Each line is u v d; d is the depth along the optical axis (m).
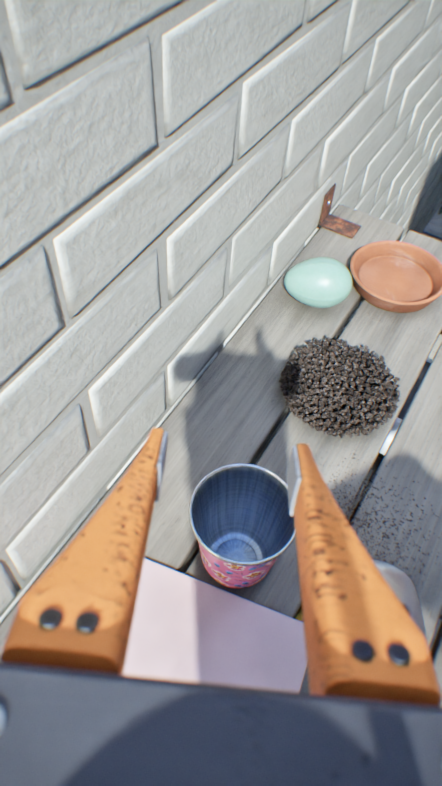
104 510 0.140
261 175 0.582
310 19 0.528
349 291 0.708
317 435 0.622
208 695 0.098
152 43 0.356
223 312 0.658
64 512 0.526
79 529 0.549
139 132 0.378
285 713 0.097
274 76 0.512
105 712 0.094
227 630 0.496
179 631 0.494
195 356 0.641
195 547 0.552
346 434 0.605
